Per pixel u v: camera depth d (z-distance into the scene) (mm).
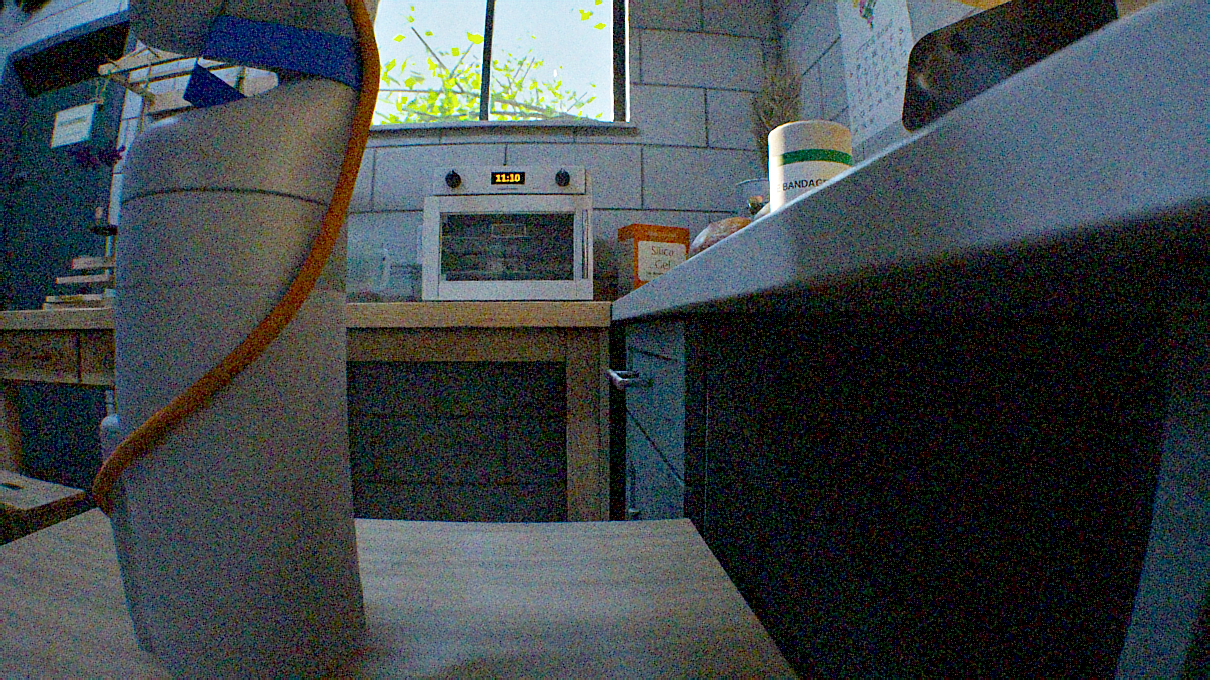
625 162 1622
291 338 170
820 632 491
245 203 156
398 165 1568
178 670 146
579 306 980
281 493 164
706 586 260
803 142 307
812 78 1449
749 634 211
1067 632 521
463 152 1583
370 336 1000
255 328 159
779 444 485
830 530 490
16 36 1401
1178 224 53
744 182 1273
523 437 1601
